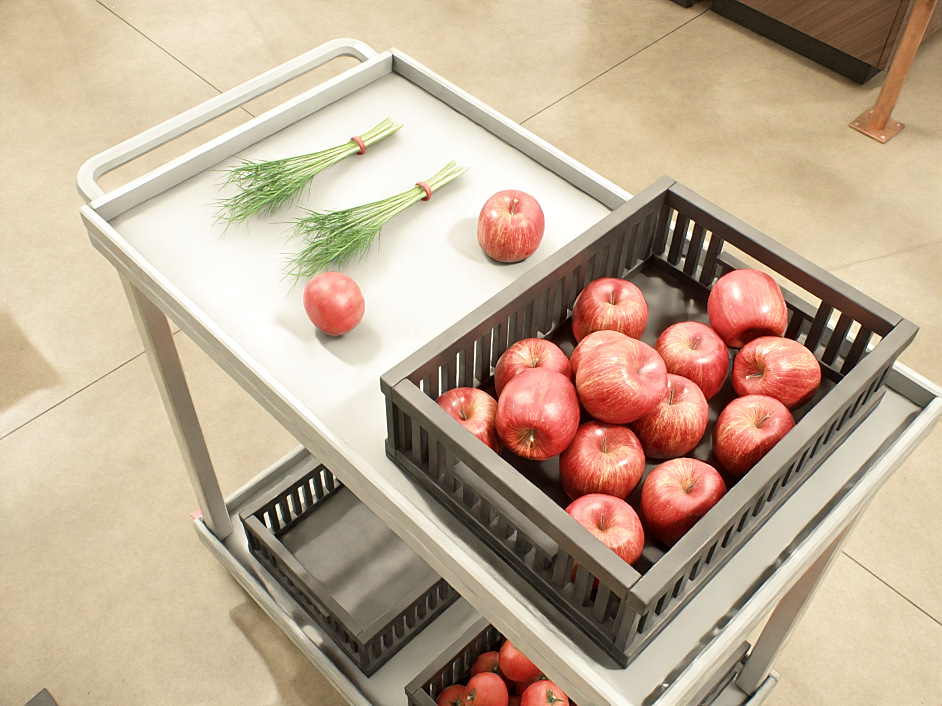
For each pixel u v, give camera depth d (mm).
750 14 3041
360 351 1059
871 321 951
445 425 850
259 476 1726
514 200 1112
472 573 863
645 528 916
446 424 851
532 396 882
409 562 1648
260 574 1640
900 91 2674
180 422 1427
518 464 959
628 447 894
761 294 972
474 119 1311
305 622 1588
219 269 1133
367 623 1578
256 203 1178
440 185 1211
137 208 1196
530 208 1110
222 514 1637
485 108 1286
